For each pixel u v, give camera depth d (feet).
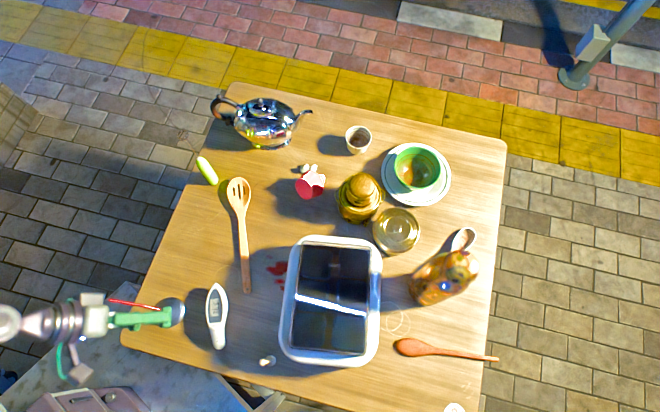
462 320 2.724
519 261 5.400
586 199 5.742
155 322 2.053
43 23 6.889
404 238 2.664
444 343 2.668
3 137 5.728
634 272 5.359
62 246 5.421
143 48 6.711
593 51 5.809
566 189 5.798
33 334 1.690
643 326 5.098
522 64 6.651
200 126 6.142
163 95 6.354
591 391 4.818
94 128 6.122
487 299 2.778
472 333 2.693
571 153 6.033
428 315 2.735
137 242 5.451
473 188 3.093
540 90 6.453
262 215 2.995
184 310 2.722
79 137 6.055
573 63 6.660
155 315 2.059
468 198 3.061
